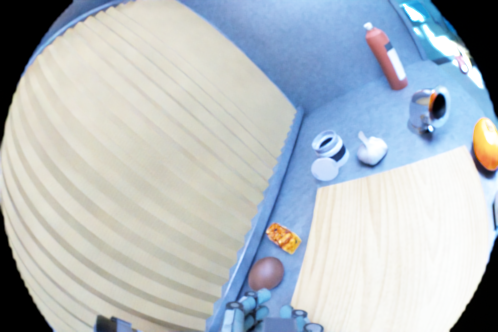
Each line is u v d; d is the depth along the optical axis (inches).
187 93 13.42
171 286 9.53
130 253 8.34
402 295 4.47
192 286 10.12
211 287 11.23
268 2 14.29
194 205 12.34
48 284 3.37
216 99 16.01
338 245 9.17
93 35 7.38
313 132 21.26
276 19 16.12
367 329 4.54
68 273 5.09
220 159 14.50
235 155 15.29
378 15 9.96
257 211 15.46
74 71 6.95
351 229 9.18
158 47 12.51
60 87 6.16
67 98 6.73
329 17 13.42
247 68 20.17
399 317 3.79
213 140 14.34
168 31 13.51
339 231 9.76
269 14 15.77
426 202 6.08
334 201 11.62
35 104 4.24
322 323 6.39
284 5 14.09
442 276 3.24
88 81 7.91
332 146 12.96
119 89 9.86
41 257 3.79
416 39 8.91
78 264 5.94
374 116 13.92
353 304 6.06
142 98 10.74
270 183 17.21
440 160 6.19
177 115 12.84
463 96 4.96
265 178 17.80
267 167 17.64
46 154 5.40
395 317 3.95
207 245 11.76
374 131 12.91
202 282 11.01
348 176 12.55
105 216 7.91
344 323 5.61
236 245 13.48
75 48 6.48
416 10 18.18
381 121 12.80
